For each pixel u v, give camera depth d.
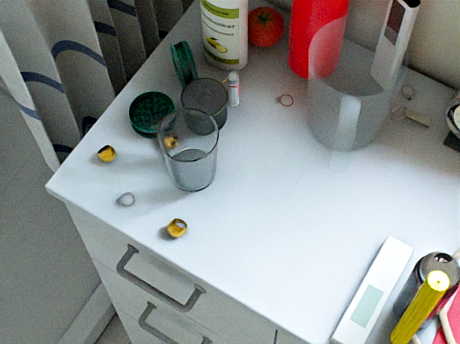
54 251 1.811
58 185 0.980
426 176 0.979
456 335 0.875
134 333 1.560
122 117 1.028
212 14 0.963
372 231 0.943
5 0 0.925
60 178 0.985
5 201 1.877
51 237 1.829
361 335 0.862
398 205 0.960
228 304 0.983
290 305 0.899
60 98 1.101
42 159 1.932
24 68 1.062
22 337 1.713
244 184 0.977
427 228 0.944
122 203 0.963
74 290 1.764
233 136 1.012
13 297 1.758
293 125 1.019
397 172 0.982
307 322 0.889
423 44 1.022
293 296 0.904
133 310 1.372
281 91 1.045
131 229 0.949
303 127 1.017
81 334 1.684
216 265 0.925
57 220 1.849
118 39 1.214
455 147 0.991
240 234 0.944
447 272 0.770
